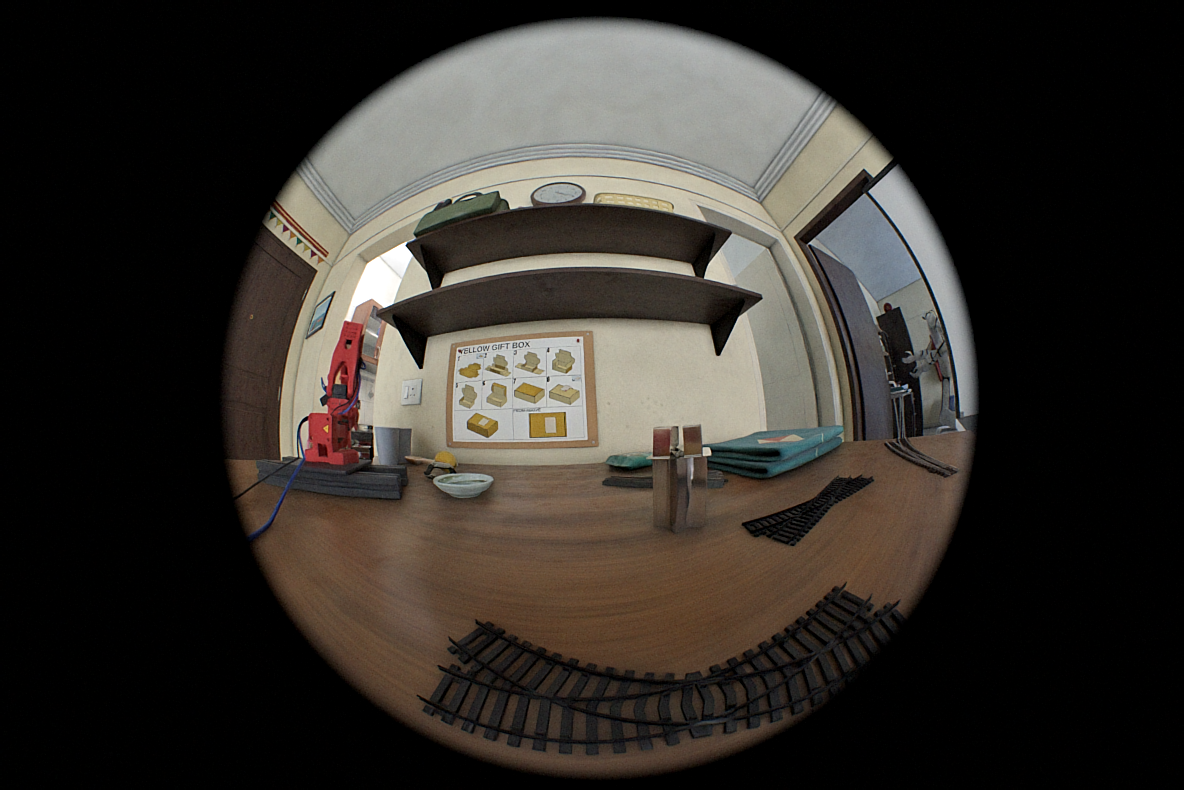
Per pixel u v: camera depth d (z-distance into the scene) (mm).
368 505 130
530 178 798
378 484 164
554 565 116
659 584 89
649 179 886
